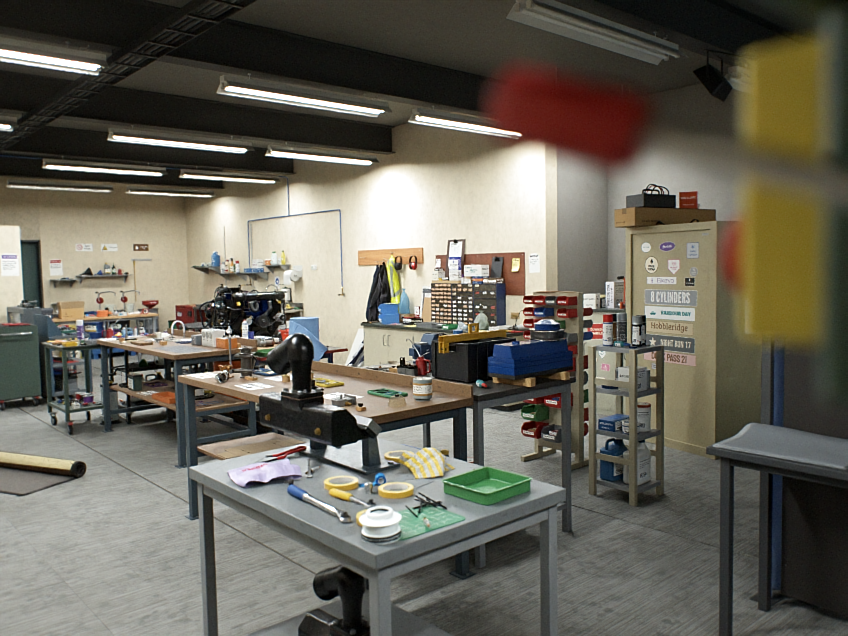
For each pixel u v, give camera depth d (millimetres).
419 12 5296
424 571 3692
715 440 5641
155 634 3106
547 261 7848
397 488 2291
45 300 13077
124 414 7908
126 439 6728
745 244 290
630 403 4585
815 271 270
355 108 6258
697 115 7635
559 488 2267
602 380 4748
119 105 7336
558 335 4042
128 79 6982
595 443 4831
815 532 3105
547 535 2259
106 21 4852
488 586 3505
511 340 4210
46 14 4612
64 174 11631
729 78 5481
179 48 5186
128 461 5947
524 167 7973
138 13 4988
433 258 9181
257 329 9057
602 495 4838
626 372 4660
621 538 4080
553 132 234
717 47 5120
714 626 3079
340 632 2429
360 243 10323
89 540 4211
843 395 252
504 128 245
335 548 1909
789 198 276
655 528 4222
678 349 5931
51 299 13142
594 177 8347
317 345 6553
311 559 3873
